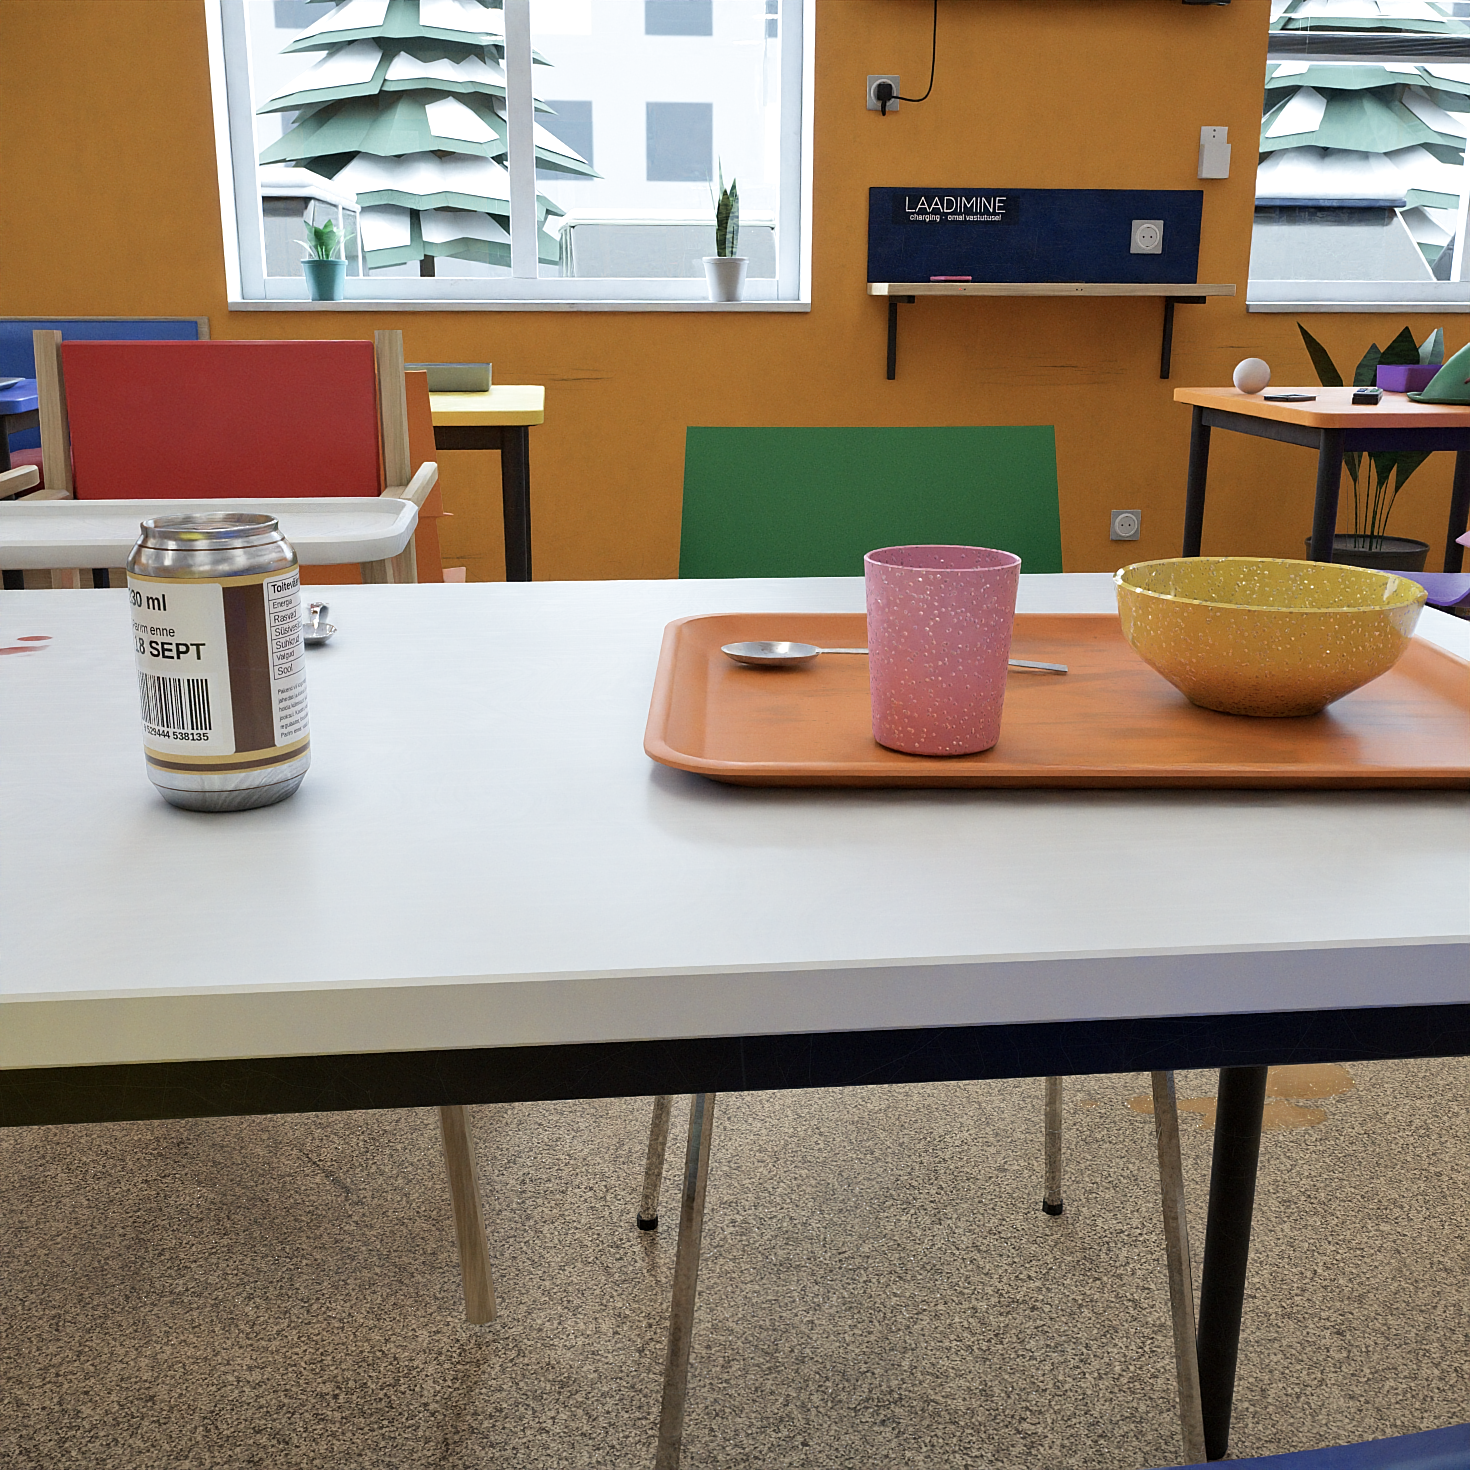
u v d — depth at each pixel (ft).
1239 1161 4.227
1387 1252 5.447
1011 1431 4.592
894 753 2.420
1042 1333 5.021
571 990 1.674
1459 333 14.862
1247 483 15.027
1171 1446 4.534
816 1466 4.453
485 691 2.820
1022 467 4.969
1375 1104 6.431
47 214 13.330
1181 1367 4.195
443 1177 5.885
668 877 1.940
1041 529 4.985
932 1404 4.701
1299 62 14.584
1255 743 2.479
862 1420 4.634
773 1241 5.499
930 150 13.938
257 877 1.936
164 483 5.547
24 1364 4.862
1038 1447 4.529
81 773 2.343
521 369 14.060
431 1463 4.460
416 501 4.831
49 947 1.730
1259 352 14.711
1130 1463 4.468
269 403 5.514
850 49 13.651
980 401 14.559
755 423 14.398
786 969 1.695
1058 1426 4.612
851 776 2.235
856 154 13.882
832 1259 5.398
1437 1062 6.781
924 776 2.235
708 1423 4.620
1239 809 2.198
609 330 14.052
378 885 1.911
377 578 4.739
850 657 3.041
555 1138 6.156
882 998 1.715
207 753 2.121
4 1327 5.034
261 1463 4.458
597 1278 5.291
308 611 3.500
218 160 13.397
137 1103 1.825
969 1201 5.742
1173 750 2.440
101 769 2.362
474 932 1.774
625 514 14.490
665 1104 5.311
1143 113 14.044
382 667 2.993
